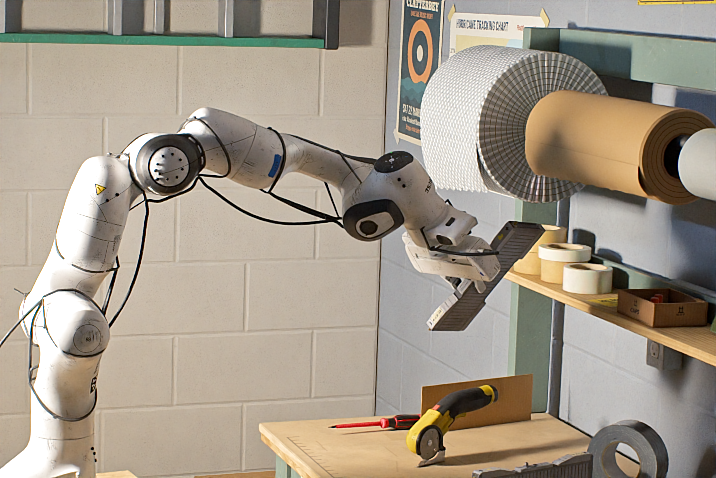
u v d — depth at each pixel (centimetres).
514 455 358.0
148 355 485.2
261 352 496.2
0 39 446.1
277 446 364.7
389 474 341.4
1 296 468.9
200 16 475.3
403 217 314.4
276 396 499.8
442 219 316.0
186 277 485.3
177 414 490.6
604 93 348.9
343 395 506.7
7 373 472.7
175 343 487.4
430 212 314.7
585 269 360.5
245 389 496.3
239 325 492.7
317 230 496.3
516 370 389.8
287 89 486.7
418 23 471.7
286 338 498.0
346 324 503.5
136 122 473.9
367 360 507.5
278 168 309.0
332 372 504.4
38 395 302.8
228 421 496.1
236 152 305.4
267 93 485.0
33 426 305.0
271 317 495.5
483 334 435.4
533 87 343.5
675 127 295.0
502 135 342.9
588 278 351.9
